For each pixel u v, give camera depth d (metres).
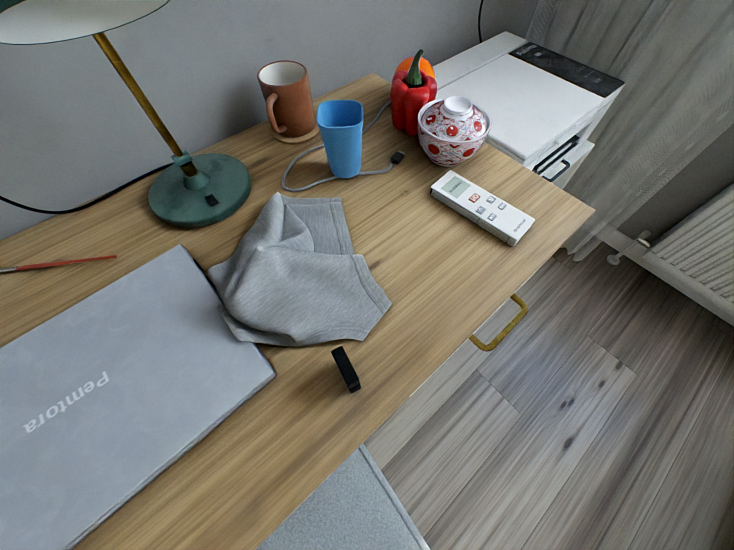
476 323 0.370
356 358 0.347
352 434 0.308
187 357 0.327
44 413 0.298
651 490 0.890
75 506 0.261
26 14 0.231
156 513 0.275
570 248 1.335
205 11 0.431
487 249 0.427
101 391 0.308
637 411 0.999
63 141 0.421
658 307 1.192
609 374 1.060
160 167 0.502
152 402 0.303
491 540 0.831
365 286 0.378
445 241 0.433
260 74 0.485
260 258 0.340
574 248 1.248
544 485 0.895
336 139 0.420
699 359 1.088
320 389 0.330
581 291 1.226
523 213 0.437
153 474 0.275
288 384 0.333
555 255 1.316
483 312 0.378
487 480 0.901
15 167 0.406
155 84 0.447
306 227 0.411
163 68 0.441
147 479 0.273
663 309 1.188
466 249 0.426
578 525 0.849
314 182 0.487
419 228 0.445
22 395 0.306
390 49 0.686
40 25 0.240
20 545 0.248
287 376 0.337
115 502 0.263
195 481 0.287
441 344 0.356
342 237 0.425
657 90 0.804
